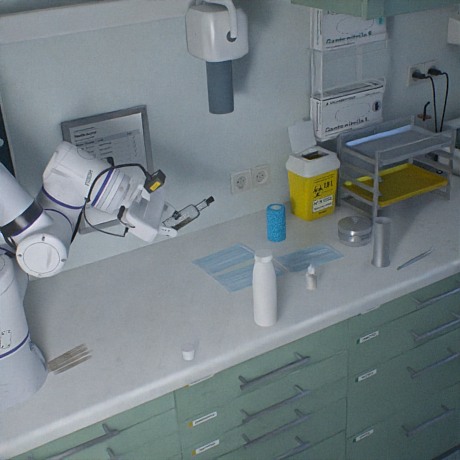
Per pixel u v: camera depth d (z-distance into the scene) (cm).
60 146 146.4
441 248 192.8
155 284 183.8
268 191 219.9
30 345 147.2
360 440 198.8
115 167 145.5
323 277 182.4
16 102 169.1
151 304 175.2
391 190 215.0
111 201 148.8
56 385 148.7
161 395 149.4
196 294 178.3
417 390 204.2
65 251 137.9
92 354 157.8
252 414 171.0
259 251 158.4
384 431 203.4
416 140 203.2
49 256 137.3
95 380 149.5
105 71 177.7
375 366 189.5
